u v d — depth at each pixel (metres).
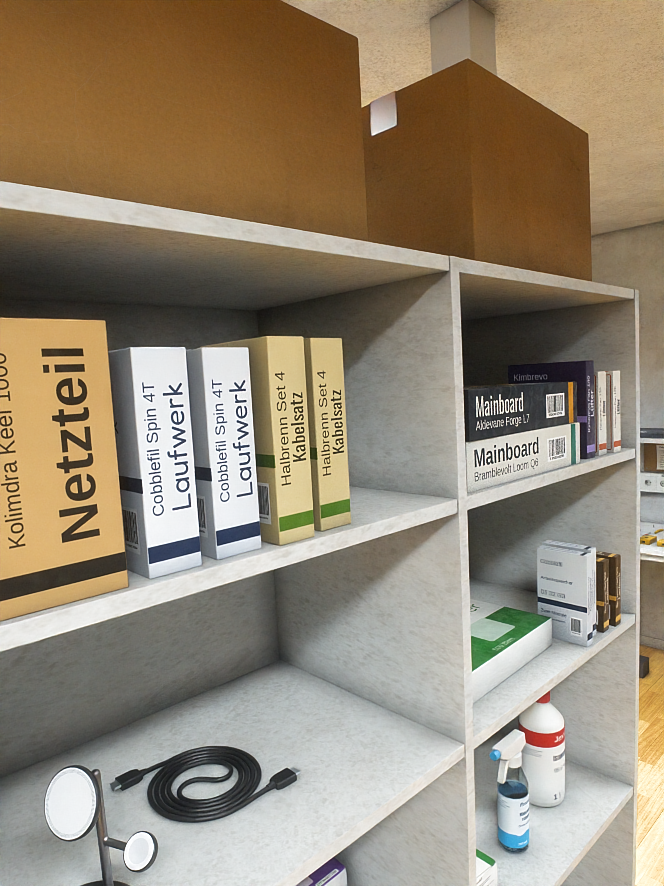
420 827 0.880
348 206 0.678
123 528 0.531
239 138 0.577
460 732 0.808
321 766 0.774
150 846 0.537
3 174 0.439
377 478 0.870
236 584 1.023
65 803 0.528
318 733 0.849
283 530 0.591
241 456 0.565
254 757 0.800
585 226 1.090
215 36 0.555
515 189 0.908
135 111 0.506
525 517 1.356
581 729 1.308
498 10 1.401
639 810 2.398
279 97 0.607
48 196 0.426
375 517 0.693
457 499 0.773
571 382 0.998
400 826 0.910
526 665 1.015
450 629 0.803
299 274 0.719
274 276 0.723
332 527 0.649
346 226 0.677
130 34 0.500
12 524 0.425
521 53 1.599
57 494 0.446
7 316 0.768
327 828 0.663
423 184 0.883
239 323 1.009
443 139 0.851
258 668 1.060
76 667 0.843
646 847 2.204
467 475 0.805
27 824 0.688
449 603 0.799
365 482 0.888
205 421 0.541
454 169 0.844
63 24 0.463
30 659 0.801
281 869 0.608
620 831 1.265
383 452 0.856
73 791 0.529
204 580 0.524
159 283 0.726
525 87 1.794
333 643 0.978
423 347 0.787
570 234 1.046
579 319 1.221
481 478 0.826
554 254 1.005
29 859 0.634
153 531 0.504
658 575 3.759
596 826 1.132
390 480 0.852
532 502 1.340
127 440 0.506
